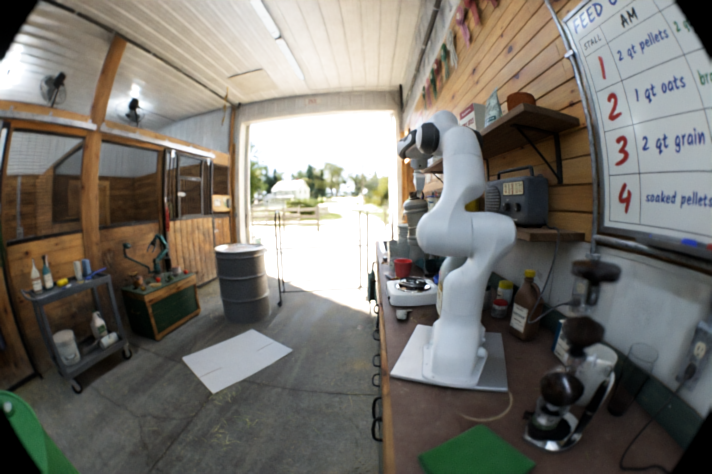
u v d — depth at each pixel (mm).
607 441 155
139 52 1789
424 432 354
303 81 3901
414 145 936
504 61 827
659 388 130
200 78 3102
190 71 2770
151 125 4432
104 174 3828
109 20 886
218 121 4663
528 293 624
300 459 937
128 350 1444
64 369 643
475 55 1105
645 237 250
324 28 2385
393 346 688
